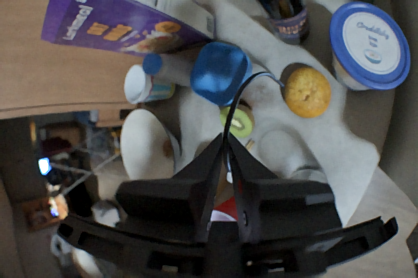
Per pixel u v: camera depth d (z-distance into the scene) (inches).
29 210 94.20
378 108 6.49
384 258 20.42
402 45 2.65
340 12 3.92
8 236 45.96
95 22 6.69
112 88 15.96
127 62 16.29
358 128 7.44
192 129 14.22
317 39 7.95
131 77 13.18
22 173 96.42
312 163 9.34
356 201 7.68
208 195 3.18
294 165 10.02
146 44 11.50
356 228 2.05
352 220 28.34
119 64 15.59
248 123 10.00
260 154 11.25
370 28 3.39
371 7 2.98
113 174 90.25
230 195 12.99
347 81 5.96
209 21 10.88
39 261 58.54
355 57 4.13
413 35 3.05
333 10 6.75
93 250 2.16
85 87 13.35
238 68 11.04
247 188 2.67
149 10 6.78
